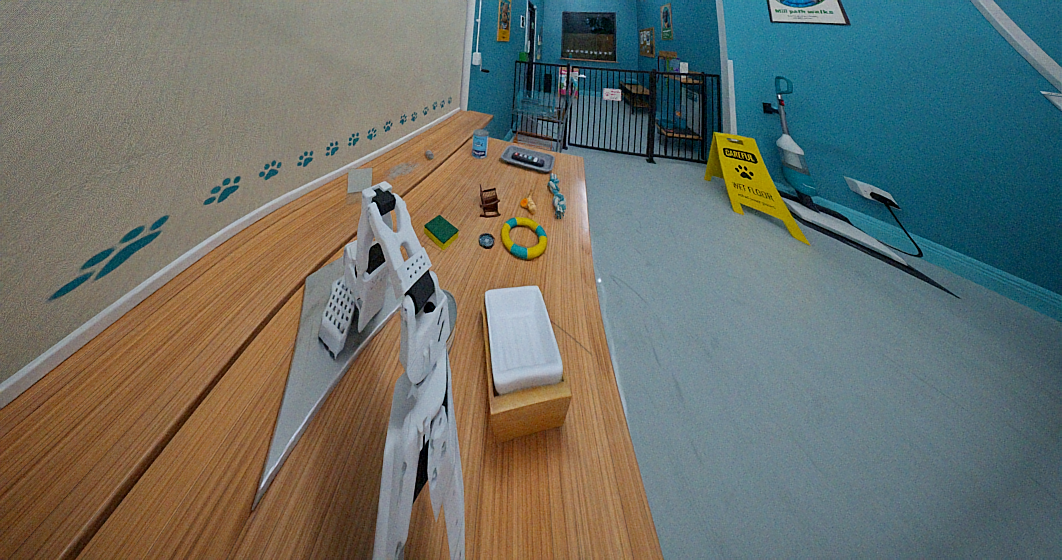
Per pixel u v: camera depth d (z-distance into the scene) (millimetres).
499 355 281
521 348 287
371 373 278
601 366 297
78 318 328
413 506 232
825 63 1591
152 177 346
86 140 307
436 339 234
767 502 642
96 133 311
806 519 648
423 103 1161
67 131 299
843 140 1505
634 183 1729
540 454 250
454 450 214
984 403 938
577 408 271
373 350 292
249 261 384
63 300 318
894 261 1302
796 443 715
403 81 1025
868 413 809
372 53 861
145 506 249
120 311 342
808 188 1436
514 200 651
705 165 1936
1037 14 1434
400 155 882
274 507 236
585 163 2120
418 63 1133
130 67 326
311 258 396
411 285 244
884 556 658
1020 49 1417
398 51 999
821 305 1008
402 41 1028
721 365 774
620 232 1213
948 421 866
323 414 261
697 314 864
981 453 841
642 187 1663
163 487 252
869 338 968
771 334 875
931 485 757
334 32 713
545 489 241
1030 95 1392
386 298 337
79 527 253
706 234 1195
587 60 5293
